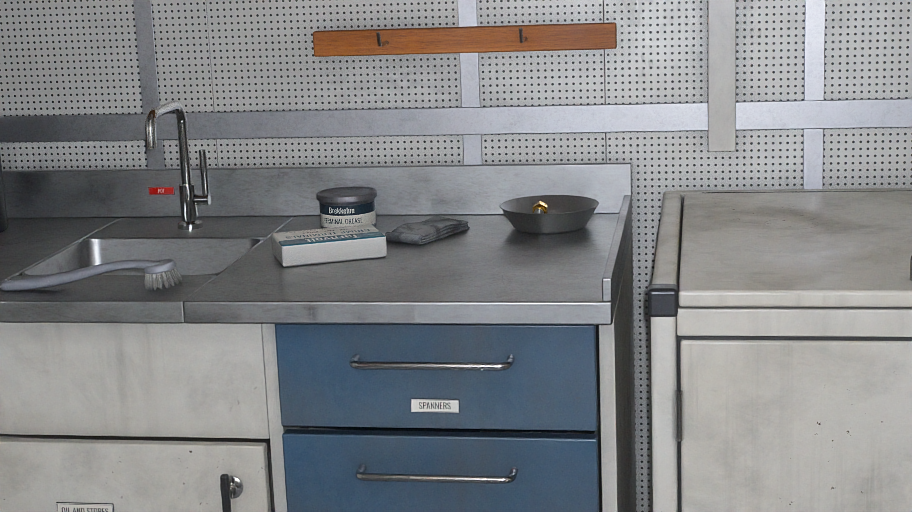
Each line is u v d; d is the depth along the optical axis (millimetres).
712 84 2291
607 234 2229
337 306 1900
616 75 2347
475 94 2387
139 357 2003
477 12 2359
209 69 2449
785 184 2343
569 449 1915
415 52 2365
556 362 1892
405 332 1915
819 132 2315
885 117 2293
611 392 1910
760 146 2336
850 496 1745
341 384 1944
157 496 2022
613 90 2353
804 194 2262
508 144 2398
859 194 2245
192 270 2339
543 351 1891
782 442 1744
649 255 2402
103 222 2478
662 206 2233
